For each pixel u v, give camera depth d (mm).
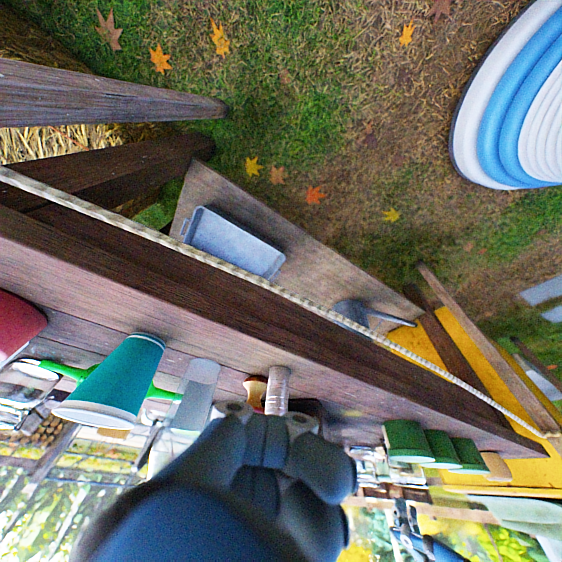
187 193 770
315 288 1066
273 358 330
